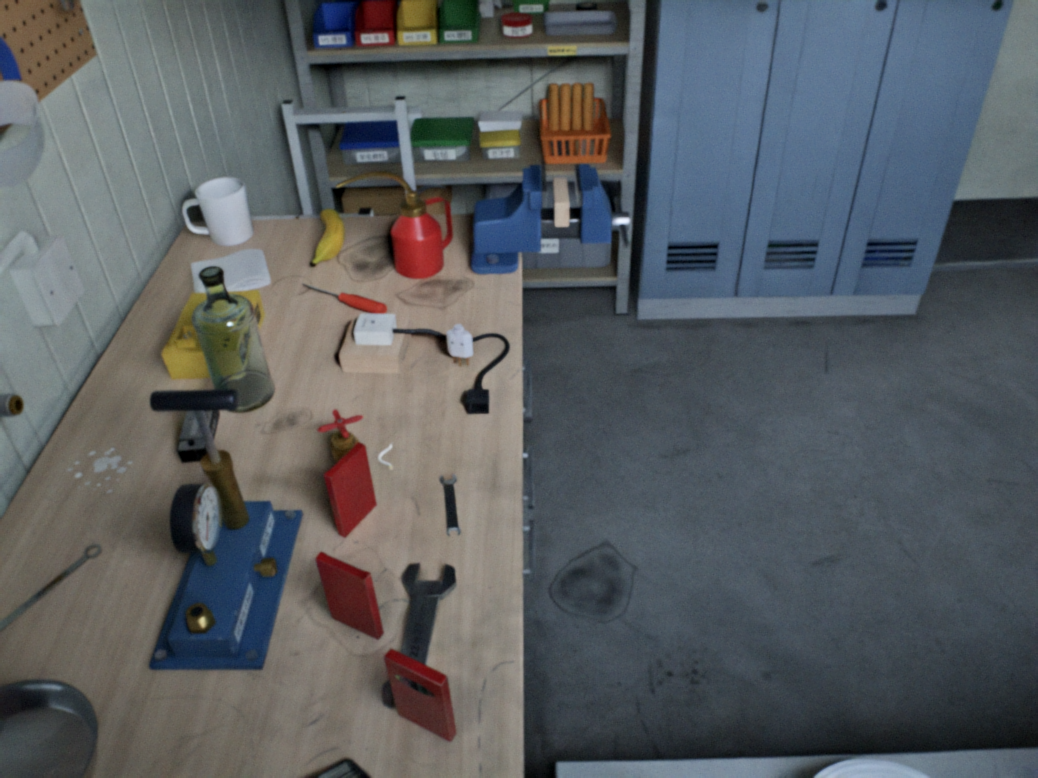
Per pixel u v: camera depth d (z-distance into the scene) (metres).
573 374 2.503
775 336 2.625
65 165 1.140
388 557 0.896
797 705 1.662
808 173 2.372
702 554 1.966
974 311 2.704
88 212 1.200
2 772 0.704
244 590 0.820
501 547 0.902
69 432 1.065
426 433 1.046
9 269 1.009
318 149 2.381
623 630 1.811
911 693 1.672
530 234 1.331
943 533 1.991
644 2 2.131
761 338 2.618
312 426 1.062
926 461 2.181
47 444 1.048
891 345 2.574
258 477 0.994
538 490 2.140
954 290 2.803
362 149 2.557
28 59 1.012
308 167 2.422
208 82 1.664
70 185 1.153
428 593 0.848
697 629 1.807
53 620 0.841
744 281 2.598
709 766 0.811
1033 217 2.769
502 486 0.973
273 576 0.869
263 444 1.038
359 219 1.488
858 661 1.733
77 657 0.807
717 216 2.458
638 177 2.595
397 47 2.213
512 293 1.288
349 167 2.489
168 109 1.477
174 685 0.781
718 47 2.153
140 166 1.366
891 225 2.474
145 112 1.386
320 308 1.270
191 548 0.784
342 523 0.904
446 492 0.963
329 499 0.963
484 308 1.258
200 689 0.778
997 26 2.110
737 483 2.140
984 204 2.726
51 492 0.982
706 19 2.109
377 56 2.221
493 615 0.835
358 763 0.719
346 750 0.729
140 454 1.030
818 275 2.584
